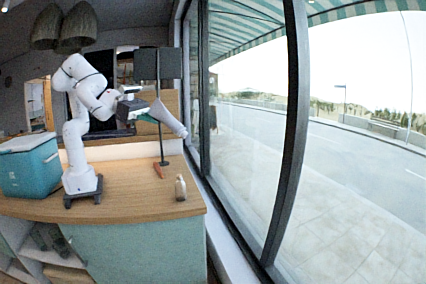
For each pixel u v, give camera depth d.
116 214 0.497
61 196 0.538
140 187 0.680
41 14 0.901
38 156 0.491
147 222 0.535
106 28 2.774
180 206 0.567
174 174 0.807
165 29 3.255
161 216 0.530
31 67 2.414
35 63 2.435
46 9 0.902
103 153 0.941
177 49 0.804
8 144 0.419
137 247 0.551
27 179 0.440
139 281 0.607
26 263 0.435
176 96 0.940
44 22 0.915
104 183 0.690
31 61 2.368
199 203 0.585
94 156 0.927
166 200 0.599
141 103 0.540
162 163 0.914
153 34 3.216
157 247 0.575
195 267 0.664
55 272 0.540
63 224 0.443
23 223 0.571
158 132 0.962
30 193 0.454
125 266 0.561
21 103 2.520
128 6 2.097
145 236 0.547
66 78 0.468
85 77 0.476
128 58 3.297
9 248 0.351
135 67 0.770
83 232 0.474
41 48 1.236
